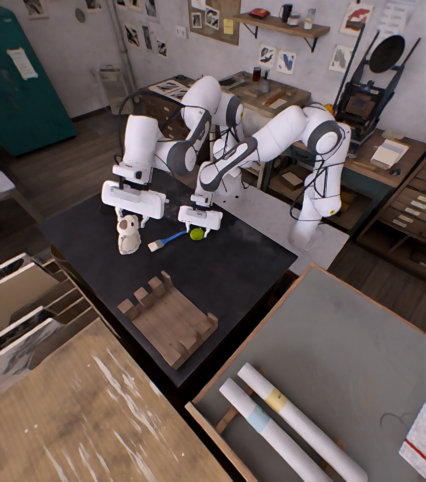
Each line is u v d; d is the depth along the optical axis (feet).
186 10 8.174
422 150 5.765
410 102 5.759
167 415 2.226
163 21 9.049
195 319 2.733
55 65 10.043
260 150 2.503
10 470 2.017
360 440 2.137
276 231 4.443
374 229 7.161
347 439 2.138
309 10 5.573
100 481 1.969
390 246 6.566
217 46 8.149
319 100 6.998
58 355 2.531
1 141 8.970
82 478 1.981
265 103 6.357
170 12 8.631
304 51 6.549
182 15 8.378
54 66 10.038
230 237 3.522
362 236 6.994
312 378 2.422
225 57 8.182
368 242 6.860
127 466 2.019
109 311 5.558
